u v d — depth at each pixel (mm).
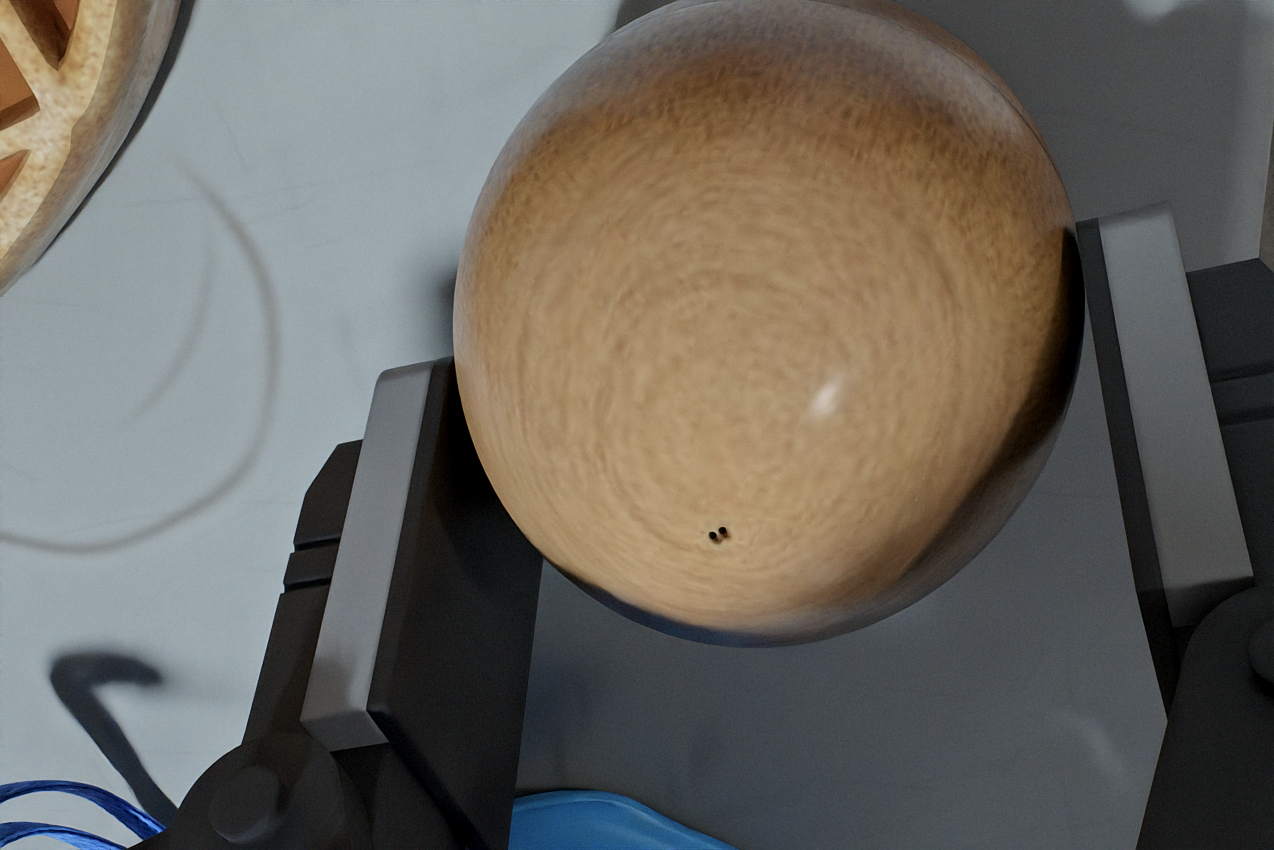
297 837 118
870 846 213
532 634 154
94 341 200
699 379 117
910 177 123
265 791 119
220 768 124
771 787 211
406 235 186
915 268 121
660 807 216
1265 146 168
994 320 124
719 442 117
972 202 125
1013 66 167
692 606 125
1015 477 131
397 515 137
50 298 198
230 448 203
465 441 147
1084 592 191
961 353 122
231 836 118
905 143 125
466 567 143
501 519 152
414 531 135
